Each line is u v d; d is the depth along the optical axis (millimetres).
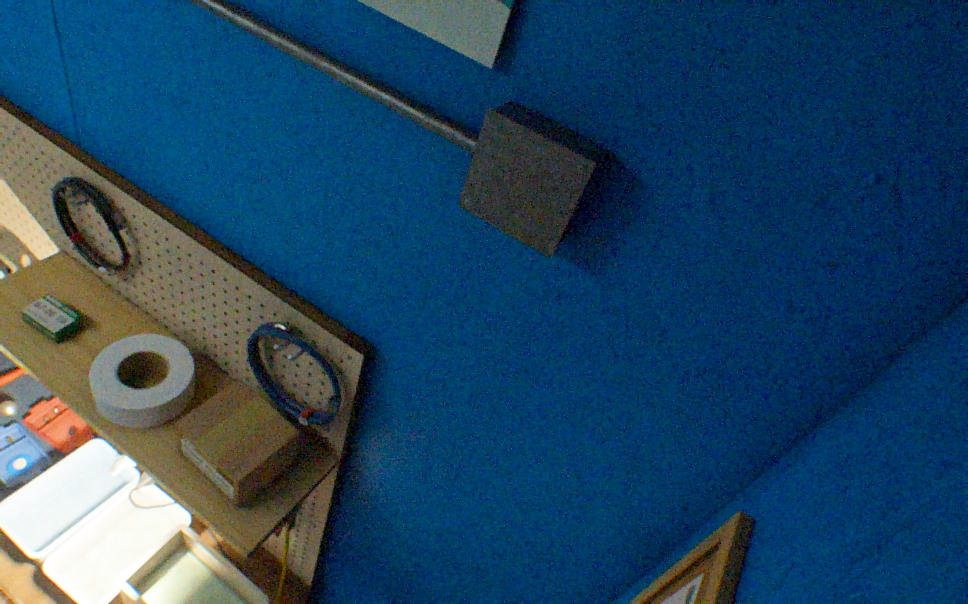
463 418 844
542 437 776
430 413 880
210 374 1100
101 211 999
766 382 570
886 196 445
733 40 448
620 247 583
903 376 467
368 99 658
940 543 321
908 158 427
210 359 1117
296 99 715
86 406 1007
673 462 680
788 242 498
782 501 537
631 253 580
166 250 1005
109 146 991
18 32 968
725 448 632
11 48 1003
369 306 834
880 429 452
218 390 1081
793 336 535
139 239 1036
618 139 532
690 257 550
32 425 1649
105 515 1438
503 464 847
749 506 602
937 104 404
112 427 991
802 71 435
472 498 930
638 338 623
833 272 491
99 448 1566
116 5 806
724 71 462
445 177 654
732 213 511
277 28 677
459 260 703
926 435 392
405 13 570
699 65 469
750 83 456
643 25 476
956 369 405
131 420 982
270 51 700
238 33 713
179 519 1501
